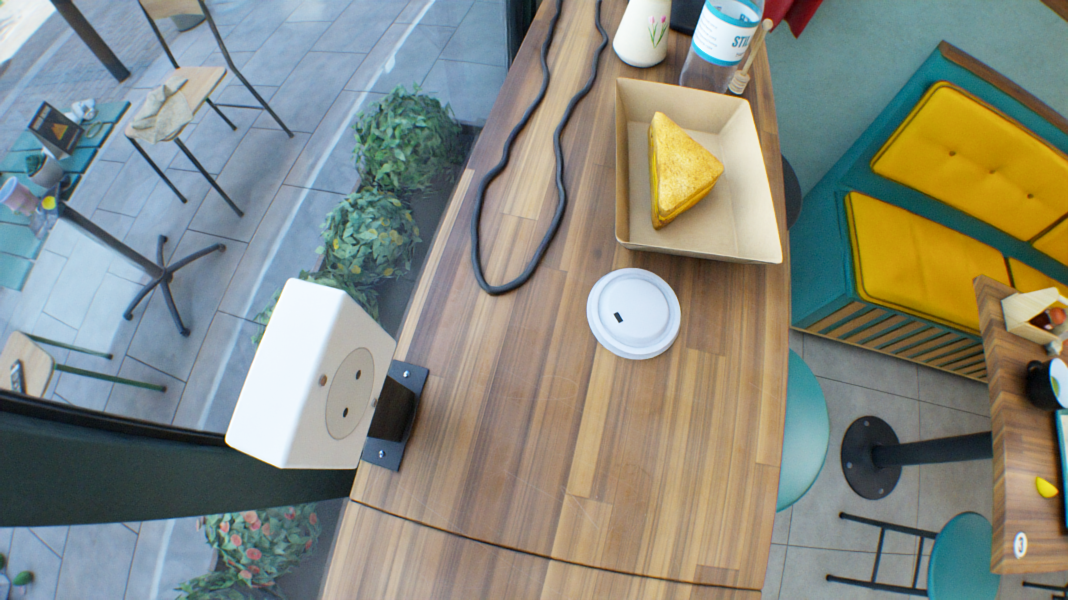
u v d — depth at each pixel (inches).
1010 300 23.71
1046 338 22.32
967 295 37.77
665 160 15.03
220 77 47.05
